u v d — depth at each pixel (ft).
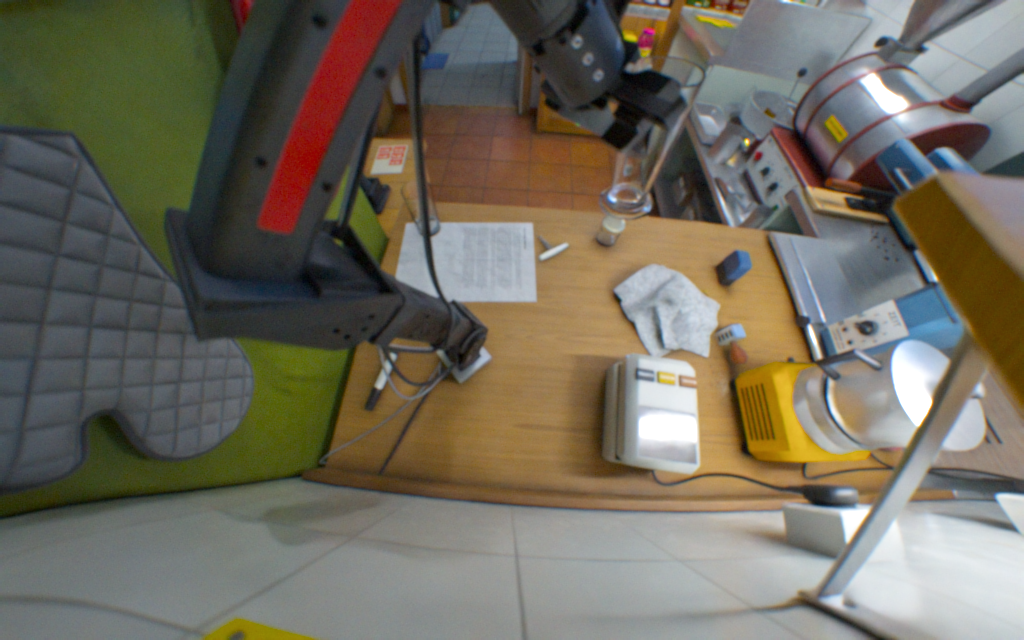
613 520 1.168
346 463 1.581
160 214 0.731
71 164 0.443
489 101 8.143
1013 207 0.232
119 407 0.575
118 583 0.342
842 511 0.697
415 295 0.947
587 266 2.158
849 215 2.446
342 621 0.392
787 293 2.101
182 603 0.339
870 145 2.305
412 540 0.785
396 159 2.875
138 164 0.647
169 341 0.688
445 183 6.632
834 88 2.624
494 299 2.027
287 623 0.360
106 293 0.530
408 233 2.262
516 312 1.991
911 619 0.393
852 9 3.320
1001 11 2.232
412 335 0.983
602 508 1.347
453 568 0.636
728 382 1.807
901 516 1.036
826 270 2.072
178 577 0.395
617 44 0.560
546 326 1.951
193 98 0.761
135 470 0.686
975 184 0.246
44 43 0.464
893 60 2.303
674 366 1.425
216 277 0.392
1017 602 0.456
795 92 4.118
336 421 1.808
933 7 1.958
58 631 0.264
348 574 0.543
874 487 1.522
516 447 1.639
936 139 1.970
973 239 0.234
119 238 0.545
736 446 1.644
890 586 0.497
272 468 1.264
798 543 0.790
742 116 4.100
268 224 0.403
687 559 0.744
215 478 0.964
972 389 0.326
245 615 0.353
